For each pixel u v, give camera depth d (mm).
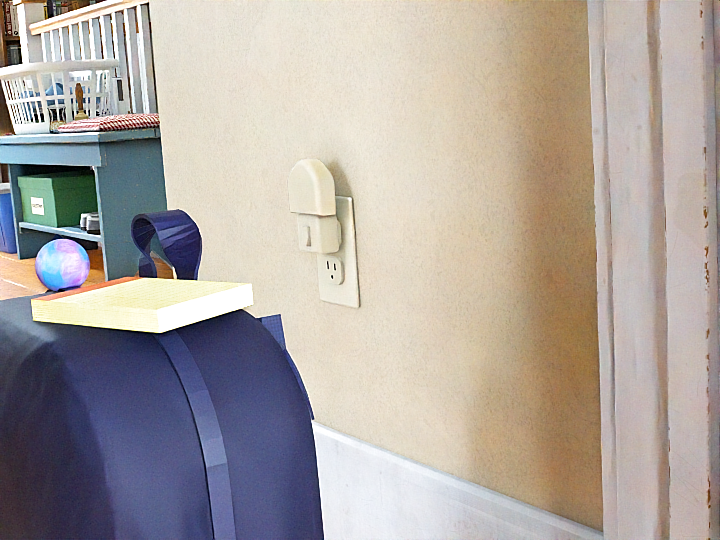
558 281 846
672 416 627
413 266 1000
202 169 1331
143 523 522
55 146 3413
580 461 853
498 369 921
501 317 908
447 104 927
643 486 668
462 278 943
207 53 1277
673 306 615
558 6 804
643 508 671
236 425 557
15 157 3776
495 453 940
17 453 578
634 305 654
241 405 562
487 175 897
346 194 1075
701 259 594
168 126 1395
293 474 569
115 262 3238
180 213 668
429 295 986
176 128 1376
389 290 1037
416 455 1039
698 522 621
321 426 1173
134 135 3130
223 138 1274
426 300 991
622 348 667
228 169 1274
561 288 844
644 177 633
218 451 546
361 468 1093
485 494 946
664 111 601
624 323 663
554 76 818
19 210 3929
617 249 659
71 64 3532
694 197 592
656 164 624
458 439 981
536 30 826
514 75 853
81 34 4065
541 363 875
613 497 698
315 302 1154
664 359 640
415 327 1011
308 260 1153
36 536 567
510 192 877
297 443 573
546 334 865
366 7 1003
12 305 663
